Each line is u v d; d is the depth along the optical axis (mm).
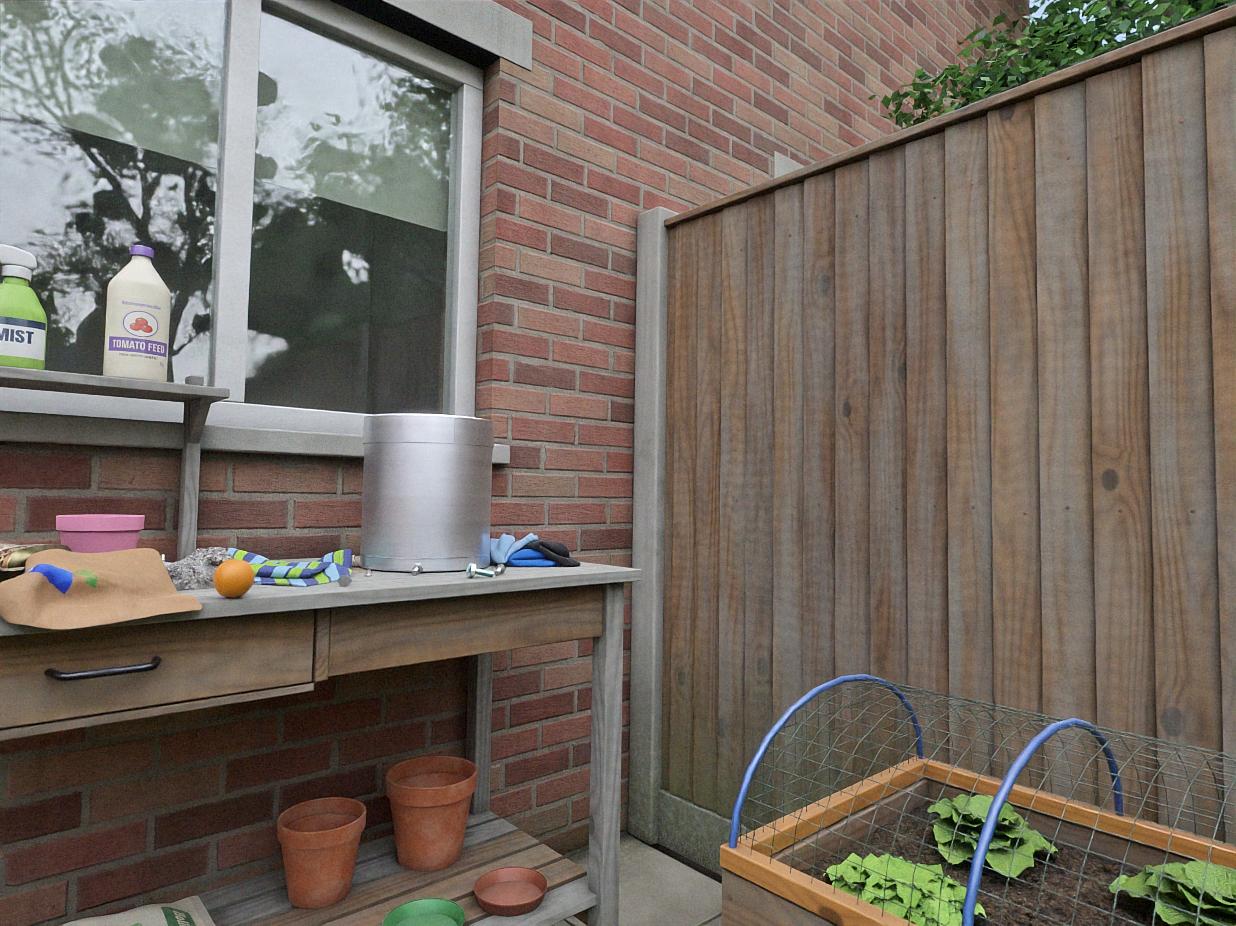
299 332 3059
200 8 1654
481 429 1399
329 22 1735
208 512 1465
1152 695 1274
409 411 2920
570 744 2043
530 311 1996
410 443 1332
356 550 1660
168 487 1420
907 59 3472
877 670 1645
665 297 2200
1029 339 1447
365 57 1907
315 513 1603
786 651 1829
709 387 2061
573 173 2109
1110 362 1339
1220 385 1217
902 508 1626
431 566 1325
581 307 2114
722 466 2007
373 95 1918
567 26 2110
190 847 1427
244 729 1497
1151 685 1275
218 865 1458
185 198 2795
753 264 1961
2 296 1159
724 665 1971
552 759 2001
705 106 2499
